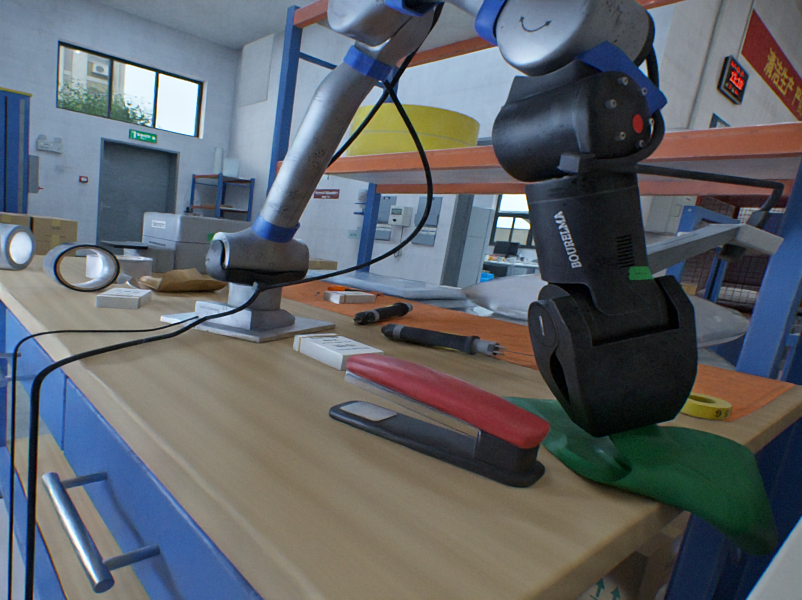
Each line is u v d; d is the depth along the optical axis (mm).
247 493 247
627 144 283
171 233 1181
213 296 885
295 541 212
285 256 630
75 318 597
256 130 7103
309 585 187
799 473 661
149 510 367
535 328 353
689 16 3390
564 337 312
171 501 337
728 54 3968
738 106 4387
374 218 1895
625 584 909
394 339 666
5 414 1264
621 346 312
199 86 7373
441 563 207
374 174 1580
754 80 4482
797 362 981
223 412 349
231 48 7391
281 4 5775
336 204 5809
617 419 331
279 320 631
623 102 276
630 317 313
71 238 3670
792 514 667
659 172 295
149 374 415
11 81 5895
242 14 6160
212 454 284
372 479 274
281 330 612
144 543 376
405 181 1681
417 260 4900
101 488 459
